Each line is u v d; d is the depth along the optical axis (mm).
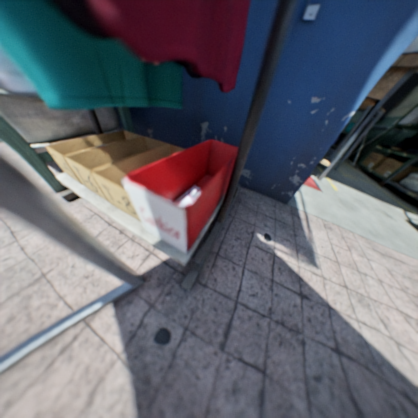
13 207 70
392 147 1553
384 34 250
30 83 156
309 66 335
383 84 592
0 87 355
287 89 398
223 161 459
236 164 283
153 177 236
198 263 264
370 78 290
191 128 659
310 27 285
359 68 289
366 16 247
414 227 776
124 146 429
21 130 349
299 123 445
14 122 330
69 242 112
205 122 607
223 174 282
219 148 434
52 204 92
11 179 63
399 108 1928
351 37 267
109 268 177
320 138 441
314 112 403
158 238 274
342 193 987
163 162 246
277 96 424
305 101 396
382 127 1815
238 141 596
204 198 209
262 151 575
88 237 132
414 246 592
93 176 253
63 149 360
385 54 262
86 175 277
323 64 317
